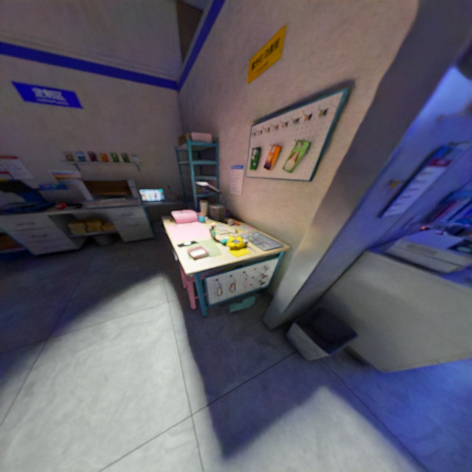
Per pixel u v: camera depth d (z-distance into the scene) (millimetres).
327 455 602
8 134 1551
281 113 742
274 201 971
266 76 751
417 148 330
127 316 1165
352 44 466
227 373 843
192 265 761
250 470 571
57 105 1555
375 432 656
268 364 884
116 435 643
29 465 576
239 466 578
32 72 1388
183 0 1439
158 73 1688
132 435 643
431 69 242
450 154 368
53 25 1290
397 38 393
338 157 589
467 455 605
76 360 894
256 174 1016
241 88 921
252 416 696
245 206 1295
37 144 1669
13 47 1282
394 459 595
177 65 1706
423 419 692
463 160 478
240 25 792
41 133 1631
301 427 667
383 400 749
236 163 1215
